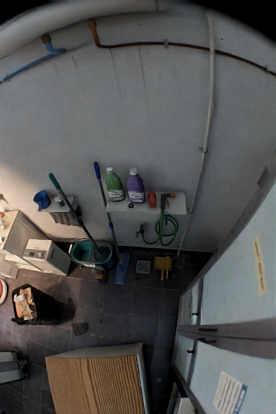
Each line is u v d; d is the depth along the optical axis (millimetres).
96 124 688
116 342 1624
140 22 148
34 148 836
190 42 205
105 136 756
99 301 1834
